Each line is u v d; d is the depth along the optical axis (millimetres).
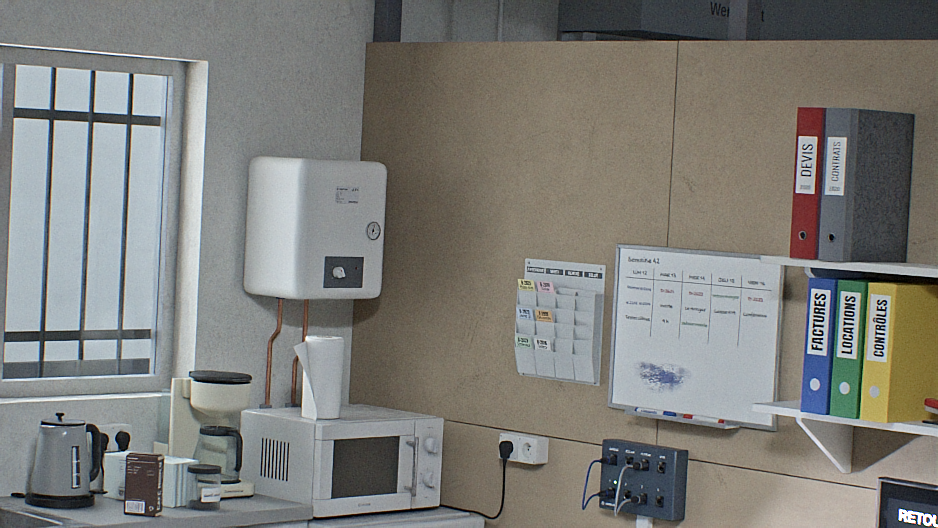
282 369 6685
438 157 6610
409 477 6389
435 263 6616
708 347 5886
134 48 6227
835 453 5527
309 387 6273
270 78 6580
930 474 5417
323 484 6166
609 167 6144
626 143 6102
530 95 6353
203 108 6427
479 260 6490
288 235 6377
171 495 5962
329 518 6244
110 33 6166
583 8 7353
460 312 6542
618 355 6104
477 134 6499
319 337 6290
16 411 6028
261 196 6461
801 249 5369
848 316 5240
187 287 6473
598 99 6174
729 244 5852
